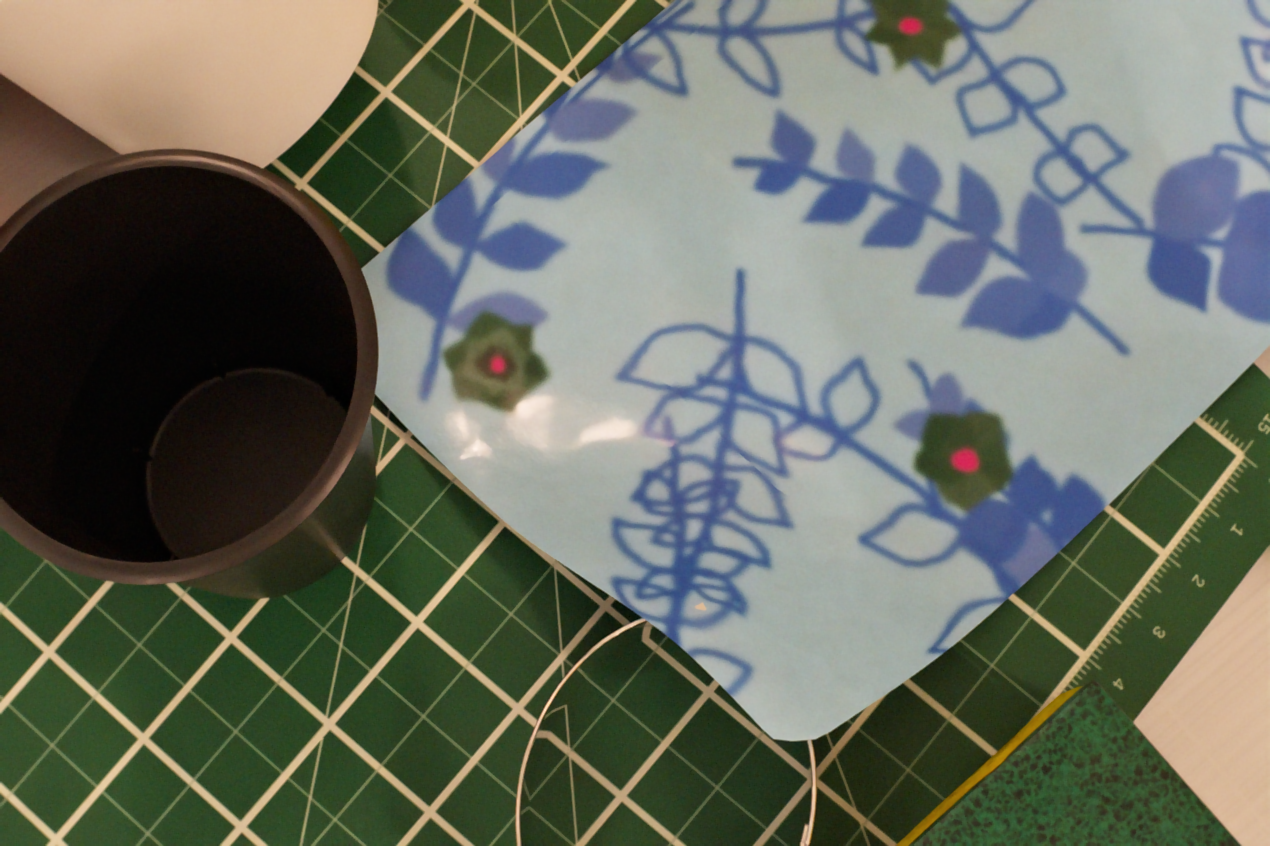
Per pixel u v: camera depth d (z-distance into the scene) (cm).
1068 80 44.3
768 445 42.2
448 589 42.0
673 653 41.6
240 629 41.8
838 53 44.3
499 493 41.5
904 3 44.7
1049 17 44.7
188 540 41.9
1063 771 37.9
